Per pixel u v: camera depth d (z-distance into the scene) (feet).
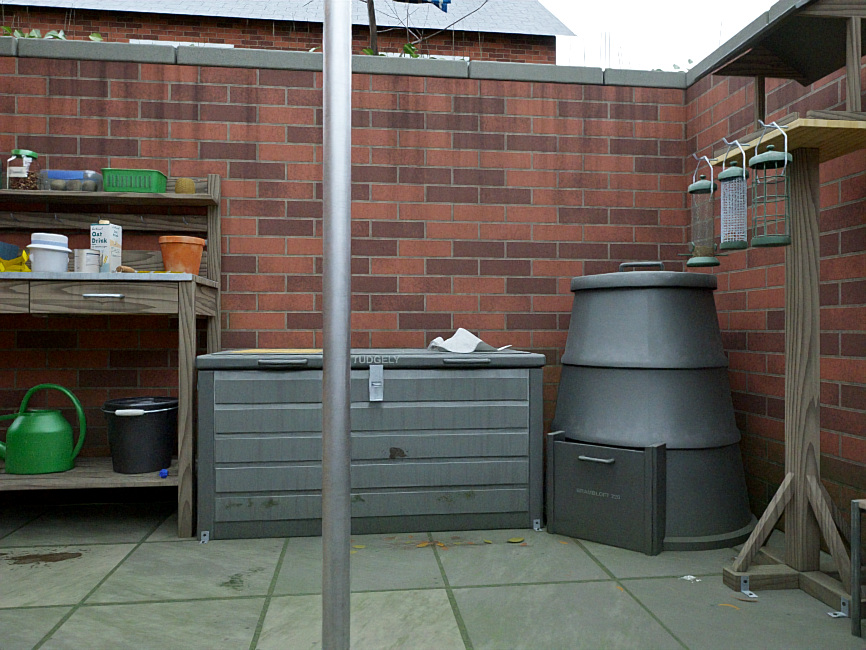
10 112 7.951
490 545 6.528
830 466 6.272
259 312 8.302
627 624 4.790
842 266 6.121
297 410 6.776
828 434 6.299
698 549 6.366
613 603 5.155
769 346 7.198
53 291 6.620
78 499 8.026
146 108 8.145
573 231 8.813
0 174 7.621
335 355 2.902
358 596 5.278
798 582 5.454
